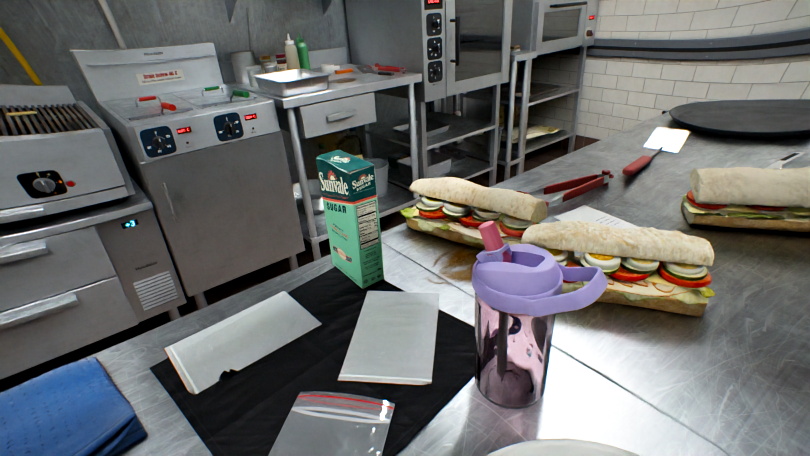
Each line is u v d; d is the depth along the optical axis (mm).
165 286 1842
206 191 1800
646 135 1158
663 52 2957
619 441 391
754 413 416
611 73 3287
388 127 3015
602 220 755
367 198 558
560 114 3731
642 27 3024
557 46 2979
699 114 1286
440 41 2322
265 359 502
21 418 444
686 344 490
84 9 1959
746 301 551
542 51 2896
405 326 538
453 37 2370
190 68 2187
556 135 3532
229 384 471
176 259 1815
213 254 1909
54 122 1728
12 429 437
